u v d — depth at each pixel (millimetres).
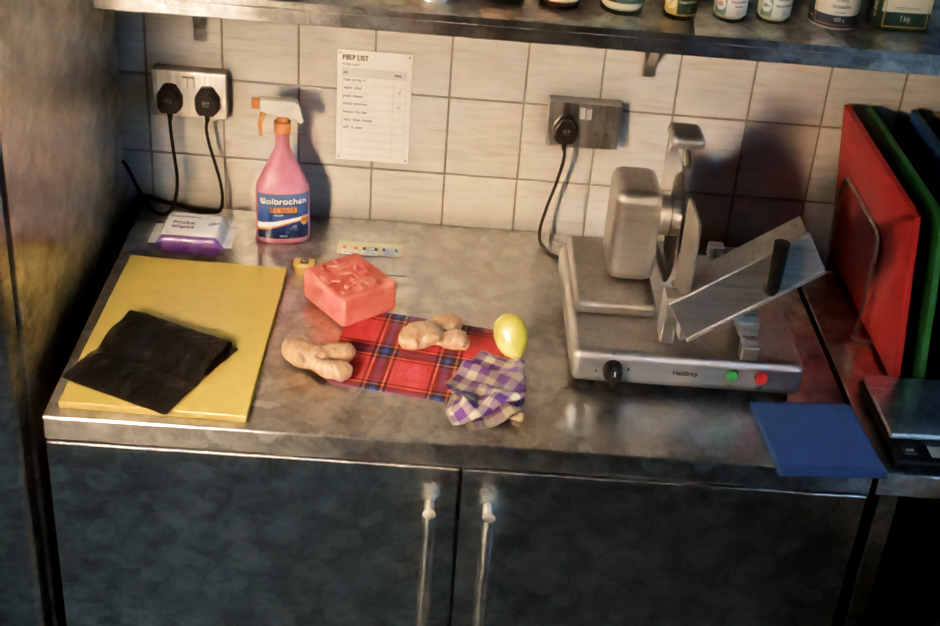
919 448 2019
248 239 2452
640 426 2044
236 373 2056
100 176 2319
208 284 2278
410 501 2019
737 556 2071
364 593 2111
